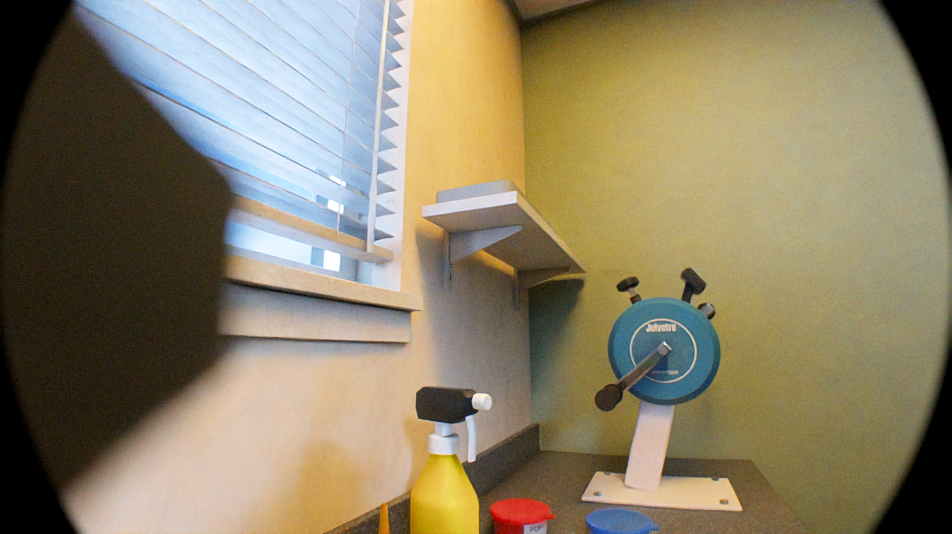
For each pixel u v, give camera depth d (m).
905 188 0.988
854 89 1.085
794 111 1.152
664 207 1.263
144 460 0.316
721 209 1.194
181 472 0.345
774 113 1.176
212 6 0.461
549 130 1.472
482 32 1.198
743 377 1.089
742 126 1.209
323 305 0.520
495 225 0.798
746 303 1.121
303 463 0.478
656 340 0.863
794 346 1.050
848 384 0.976
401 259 0.711
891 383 0.927
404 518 0.603
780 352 1.062
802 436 0.999
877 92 1.054
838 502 0.924
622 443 1.184
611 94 1.402
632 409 1.191
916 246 0.954
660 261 1.239
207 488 0.365
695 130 1.266
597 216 1.343
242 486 0.400
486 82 1.190
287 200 0.537
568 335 1.308
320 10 0.586
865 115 1.063
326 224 0.630
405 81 0.787
